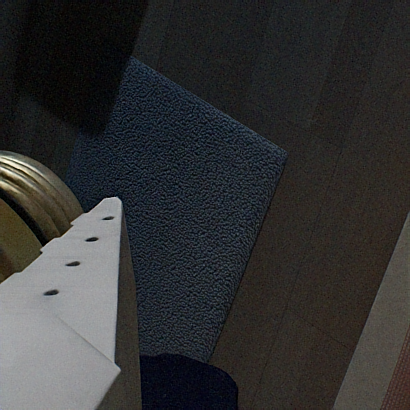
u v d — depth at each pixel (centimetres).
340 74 138.4
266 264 150.8
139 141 165.6
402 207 134.1
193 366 161.3
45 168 17.2
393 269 31.4
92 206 175.2
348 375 33.1
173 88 159.2
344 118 138.8
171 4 158.2
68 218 16.8
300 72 142.9
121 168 169.2
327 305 144.1
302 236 145.8
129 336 12.2
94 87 171.6
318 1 139.6
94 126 172.6
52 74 179.3
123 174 169.0
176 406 163.1
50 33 178.4
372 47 134.6
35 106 183.4
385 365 32.0
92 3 170.3
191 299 161.5
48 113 181.1
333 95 139.6
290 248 147.5
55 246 13.3
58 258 12.8
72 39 174.7
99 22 169.7
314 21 140.4
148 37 162.3
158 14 160.3
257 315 153.1
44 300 11.3
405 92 132.0
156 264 166.0
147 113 163.7
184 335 163.4
